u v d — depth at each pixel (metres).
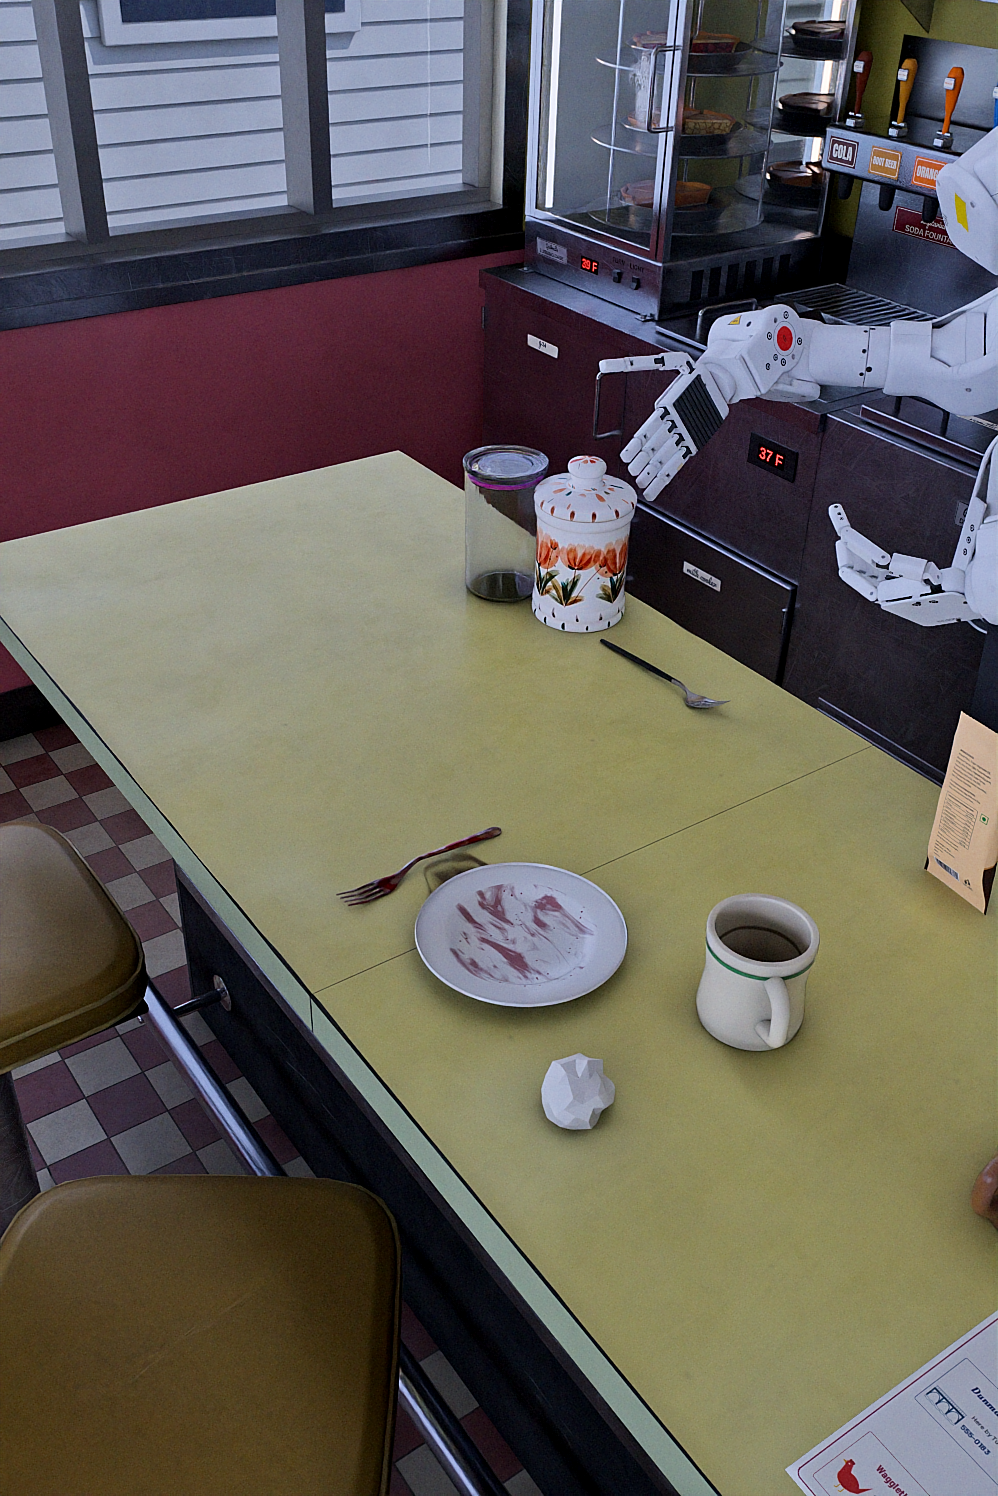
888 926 1.239
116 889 2.693
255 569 1.784
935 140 2.578
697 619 2.871
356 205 3.041
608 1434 1.520
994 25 2.670
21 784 2.971
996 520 1.239
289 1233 1.282
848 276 2.973
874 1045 1.118
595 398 2.877
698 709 1.532
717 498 2.728
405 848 1.313
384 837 1.326
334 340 3.112
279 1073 2.131
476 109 3.113
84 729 1.495
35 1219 1.293
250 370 3.027
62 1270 1.244
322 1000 1.143
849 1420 0.855
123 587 1.733
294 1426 1.129
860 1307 0.920
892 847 1.335
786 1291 0.929
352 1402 1.152
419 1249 1.847
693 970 1.185
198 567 1.784
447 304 3.241
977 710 1.665
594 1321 0.906
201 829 1.329
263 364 3.038
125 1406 1.137
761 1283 0.933
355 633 1.653
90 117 2.588
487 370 3.249
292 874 1.277
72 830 2.843
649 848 1.323
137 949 1.619
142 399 2.913
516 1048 1.104
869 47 2.913
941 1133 1.044
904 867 1.310
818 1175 1.009
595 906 1.222
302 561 1.806
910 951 1.212
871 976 1.184
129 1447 1.110
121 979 1.571
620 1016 1.137
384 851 1.308
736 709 1.534
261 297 2.960
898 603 1.296
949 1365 0.887
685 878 1.287
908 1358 0.891
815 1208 0.985
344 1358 1.183
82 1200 1.310
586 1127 1.029
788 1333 0.903
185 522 1.894
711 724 1.507
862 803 1.393
